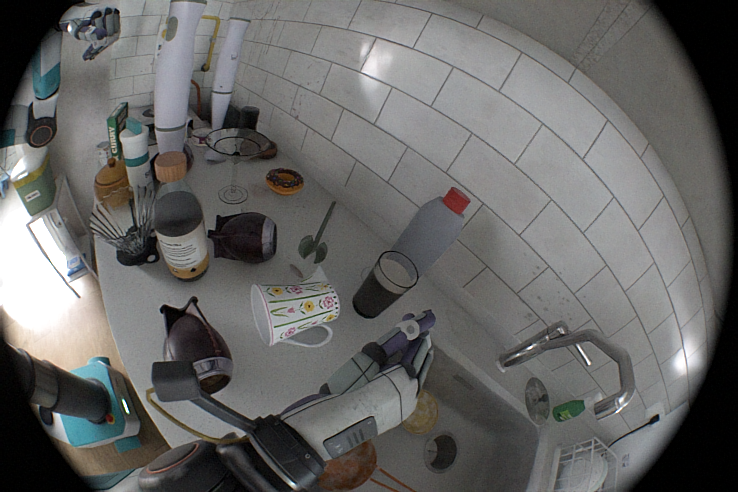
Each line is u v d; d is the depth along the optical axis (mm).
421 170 446
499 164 348
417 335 161
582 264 292
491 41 257
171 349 148
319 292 294
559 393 361
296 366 266
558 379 363
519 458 269
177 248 216
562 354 351
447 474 306
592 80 172
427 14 292
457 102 349
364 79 434
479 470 315
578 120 225
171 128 208
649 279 180
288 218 473
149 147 418
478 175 380
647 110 93
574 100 215
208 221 369
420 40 329
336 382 130
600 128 201
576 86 201
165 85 161
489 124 331
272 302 240
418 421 411
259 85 642
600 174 228
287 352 276
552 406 336
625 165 187
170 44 129
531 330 397
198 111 866
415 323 166
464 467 324
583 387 312
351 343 328
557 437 256
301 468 76
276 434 92
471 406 421
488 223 399
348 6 364
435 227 343
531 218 341
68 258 461
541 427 304
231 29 278
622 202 209
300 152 627
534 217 337
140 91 549
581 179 257
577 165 254
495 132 330
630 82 92
